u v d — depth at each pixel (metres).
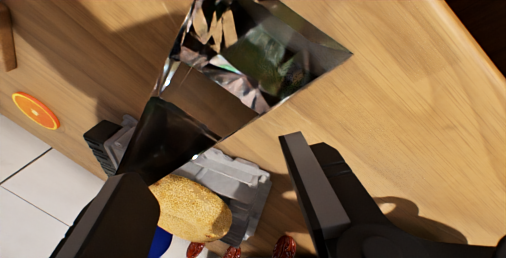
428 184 0.197
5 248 0.414
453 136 0.162
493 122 0.146
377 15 0.131
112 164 0.315
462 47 0.127
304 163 0.059
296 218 0.317
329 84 0.169
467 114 0.149
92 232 0.057
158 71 0.225
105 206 0.065
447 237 0.232
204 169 0.282
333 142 0.204
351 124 0.185
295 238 0.360
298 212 0.305
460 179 0.182
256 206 0.316
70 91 0.311
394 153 0.189
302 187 0.053
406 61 0.141
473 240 0.222
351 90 0.166
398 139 0.179
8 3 0.238
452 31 0.124
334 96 0.174
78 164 0.506
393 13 0.128
